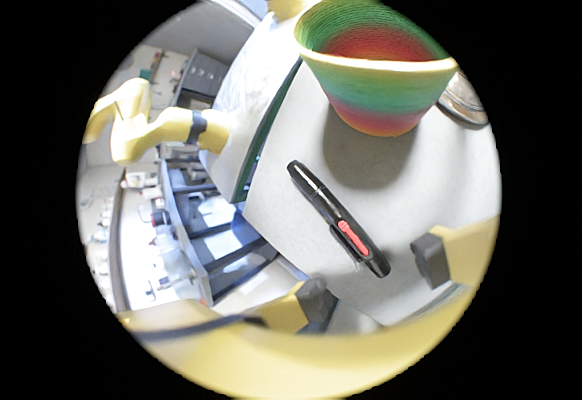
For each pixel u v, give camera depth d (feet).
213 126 1.119
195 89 3.952
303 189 0.306
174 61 2.783
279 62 0.811
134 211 2.423
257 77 0.972
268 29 0.787
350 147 0.274
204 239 3.416
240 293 2.516
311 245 0.367
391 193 0.234
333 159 0.302
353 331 0.296
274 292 2.912
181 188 2.253
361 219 0.280
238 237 3.586
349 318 0.356
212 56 3.432
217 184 1.552
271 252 3.510
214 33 1.750
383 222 0.250
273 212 0.433
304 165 0.315
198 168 4.658
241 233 3.751
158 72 2.549
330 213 0.272
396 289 0.224
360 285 0.288
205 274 1.111
